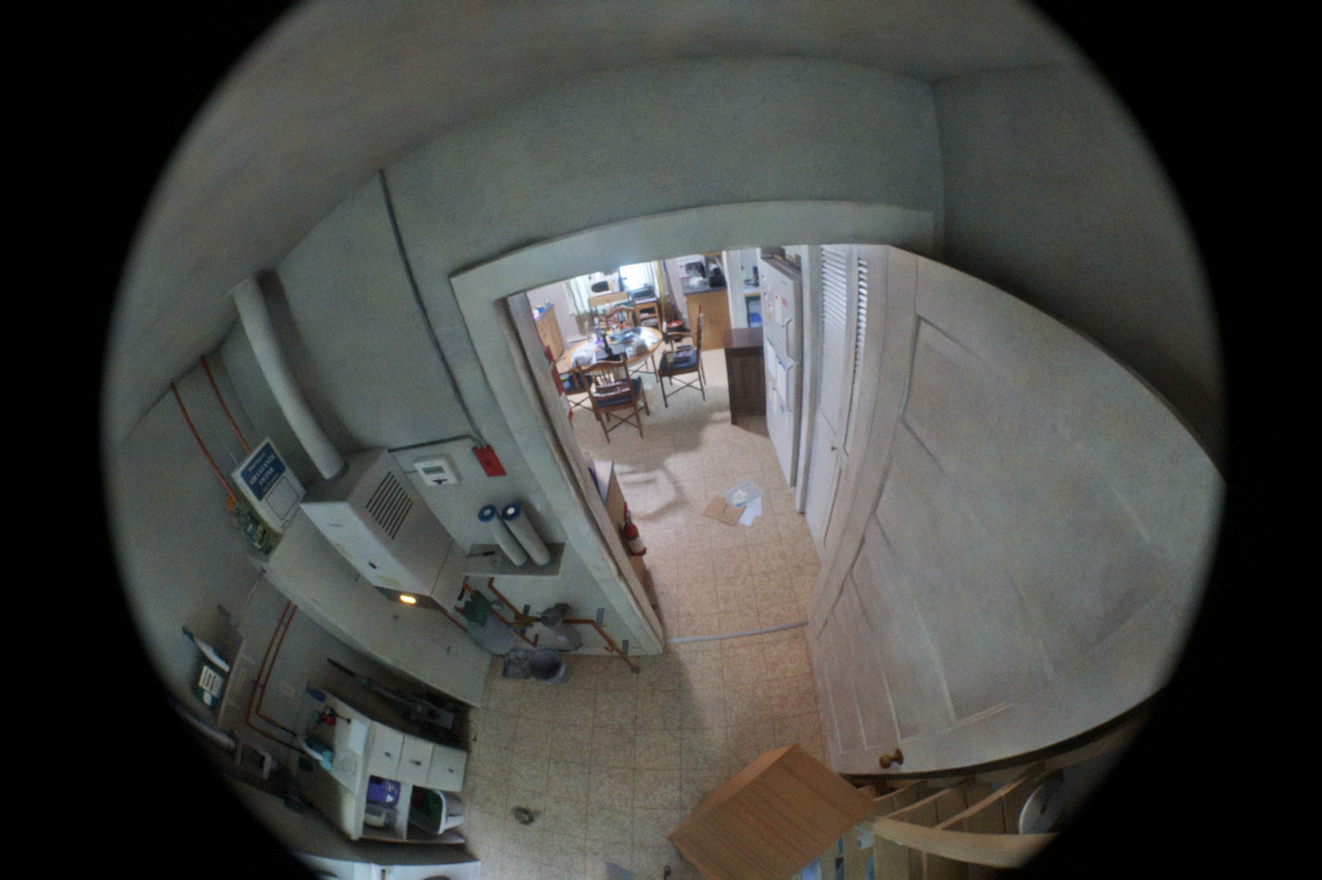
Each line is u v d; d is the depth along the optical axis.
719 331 4.891
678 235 0.601
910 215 0.529
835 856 0.450
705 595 2.132
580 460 1.117
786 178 0.535
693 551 2.438
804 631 1.776
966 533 0.469
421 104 0.291
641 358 3.451
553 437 0.931
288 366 0.620
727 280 4.418
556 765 1.274
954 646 0.455
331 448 0.790
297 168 0.217
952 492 0.519
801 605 1.922
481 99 0.374
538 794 1.104
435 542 1.081
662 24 0.264
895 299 0.624
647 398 4.267
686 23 0.265
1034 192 0.248
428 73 0.217
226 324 0.510
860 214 0.547
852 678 1.013
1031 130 0.175
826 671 1.333
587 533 1.114
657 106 0.457
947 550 0.537
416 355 0.749
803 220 0.569
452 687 1.419
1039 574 0.269
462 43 0.186
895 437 0.738
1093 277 0.193
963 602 0.456
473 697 1.548
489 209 0.563
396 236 0.553
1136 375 0.111
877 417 0.822
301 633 0.887
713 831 0.389
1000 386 0.368
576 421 4.140
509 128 0.463
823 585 1.503
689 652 1.825
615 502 1.899
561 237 0.597
